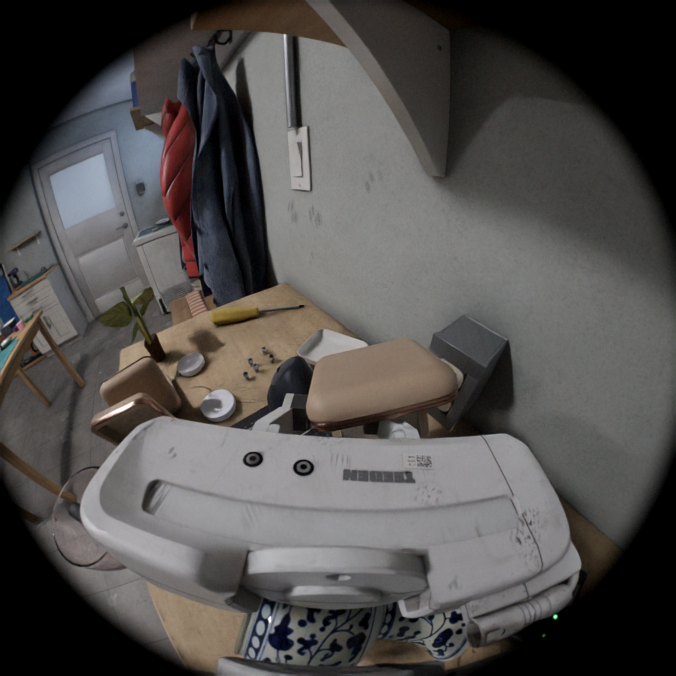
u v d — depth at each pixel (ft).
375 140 0.783
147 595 1.787
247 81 1.203
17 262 4.168
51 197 4.313
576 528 0.526
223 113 1.320
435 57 0.373
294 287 1.995
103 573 1.796
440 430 0.982
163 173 1.957
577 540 0.488
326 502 0.248
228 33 0.943
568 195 0.388
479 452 0.317
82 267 6.437
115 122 4.491
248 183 1.790
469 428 0.974
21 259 4.262
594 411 0.503
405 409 0.408
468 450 0.323
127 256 7.555
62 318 5.689
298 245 1.651
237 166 1.735
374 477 0.283
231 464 0.285
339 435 0.711
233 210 1.807
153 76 1.452
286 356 1.374
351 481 0.278
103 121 4.166
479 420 0.952
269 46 0.848
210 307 4.664
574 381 0.550
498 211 0.575
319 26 0.370
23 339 2.572
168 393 0.947
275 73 0.960
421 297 0.981
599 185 0.307
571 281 0.477
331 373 0.510
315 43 0.658
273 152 1.387
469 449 0.324
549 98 0.280
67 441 3.508
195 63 1.042
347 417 0.412
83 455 3.355
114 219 6.498
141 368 0.836
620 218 0.297
